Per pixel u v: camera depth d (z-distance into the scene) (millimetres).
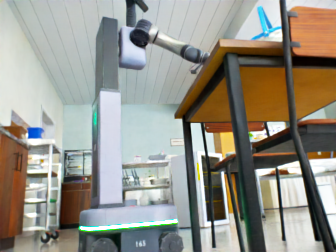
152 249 1290
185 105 1501
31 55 4678
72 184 6049
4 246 2406
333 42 965
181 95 7170
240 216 4619
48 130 6086
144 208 1333
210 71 1144
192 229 1478
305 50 937
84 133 7080
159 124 7464
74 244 2457
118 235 1312
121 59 1685
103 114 1458
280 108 1534
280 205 1742
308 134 907
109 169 1390
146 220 1318
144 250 1275
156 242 1306
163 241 1332
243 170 890
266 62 1039
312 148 1165
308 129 891
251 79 1149
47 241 2803
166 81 6326
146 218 1321
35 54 4900
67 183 6020
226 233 2428
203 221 3249
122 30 1709
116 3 3865
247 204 862
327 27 968
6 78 3639
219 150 5092
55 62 5217
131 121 7365
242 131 929
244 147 914
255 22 3989
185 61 5526
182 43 1676
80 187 6058
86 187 6077
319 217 779
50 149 3031
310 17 958
